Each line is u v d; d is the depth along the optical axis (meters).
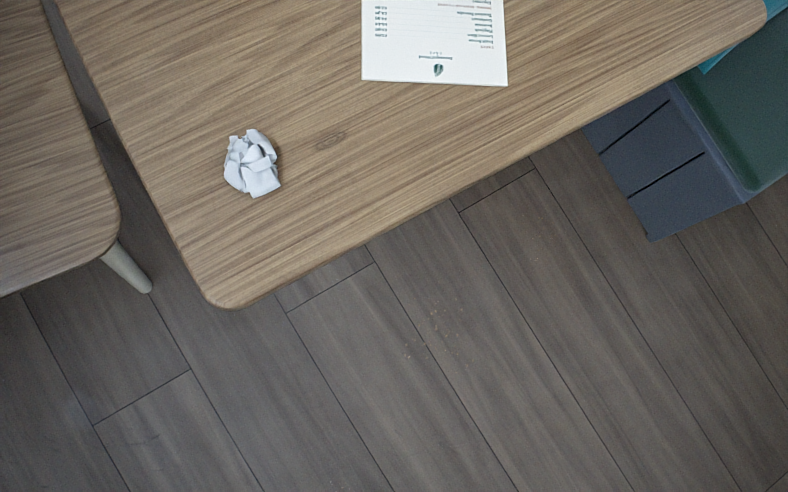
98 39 0.787
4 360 1.324
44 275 0.979
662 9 0.984
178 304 1.434
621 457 1.586
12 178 0.996
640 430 1.611
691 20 0.992
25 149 1.010
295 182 0.806
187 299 1.441
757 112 1.335
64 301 1.379
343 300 1.519
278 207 0.795
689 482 1.610
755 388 1.705
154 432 1.365
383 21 0.875
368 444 1.462
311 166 0.815
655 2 0.984
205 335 1.433
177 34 0.812
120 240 1.434
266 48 0.834
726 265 1.764
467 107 0.879
